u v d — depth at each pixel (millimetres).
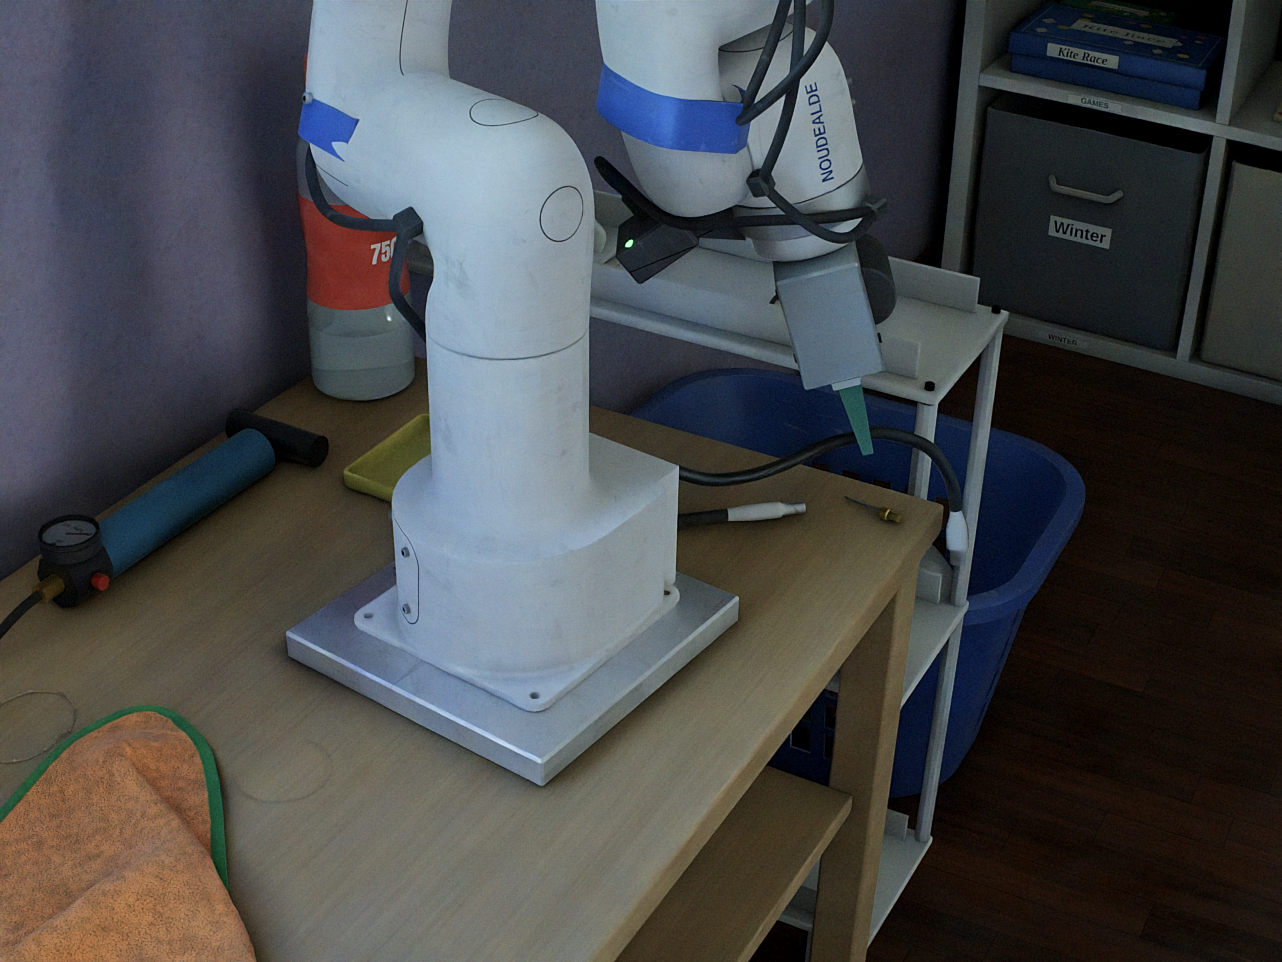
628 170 1596
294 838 797
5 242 931
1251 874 1520
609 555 870
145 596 963
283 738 860
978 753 1670
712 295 1140
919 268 1188
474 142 769
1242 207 2229
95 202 989
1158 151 2252
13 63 897
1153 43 2281
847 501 1072
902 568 1022
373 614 918
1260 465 2173
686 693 903
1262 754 1671
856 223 933
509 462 835
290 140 1141
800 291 920
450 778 839
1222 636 1845
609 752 860
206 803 810
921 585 1310
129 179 1010
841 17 1966
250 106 1093
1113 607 1890
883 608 1008
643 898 776
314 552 1007
